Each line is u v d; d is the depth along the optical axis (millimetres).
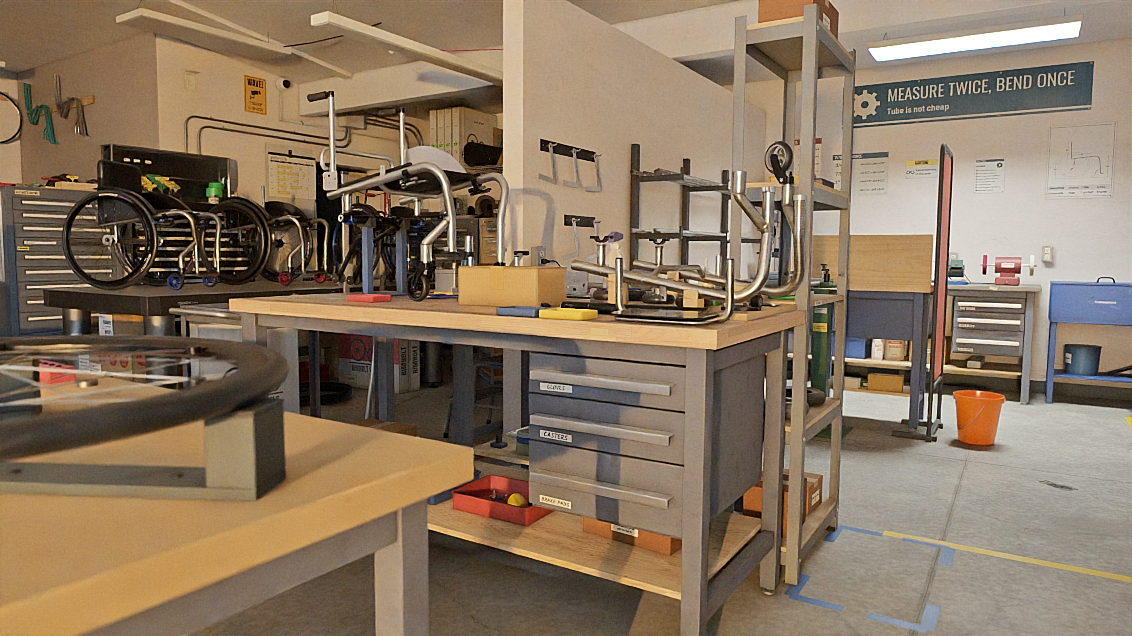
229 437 596
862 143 6286
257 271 4951
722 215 5850
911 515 2991
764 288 2240
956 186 5919
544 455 1960
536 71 3625
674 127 5037
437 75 6325
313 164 7514
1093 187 5420
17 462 668
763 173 6743
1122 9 4731
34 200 5054
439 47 6078
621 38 4340
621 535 2119
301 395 5443
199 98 6464
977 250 5868
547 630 2061
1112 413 4965
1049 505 3112
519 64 3539
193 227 4311
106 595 463
